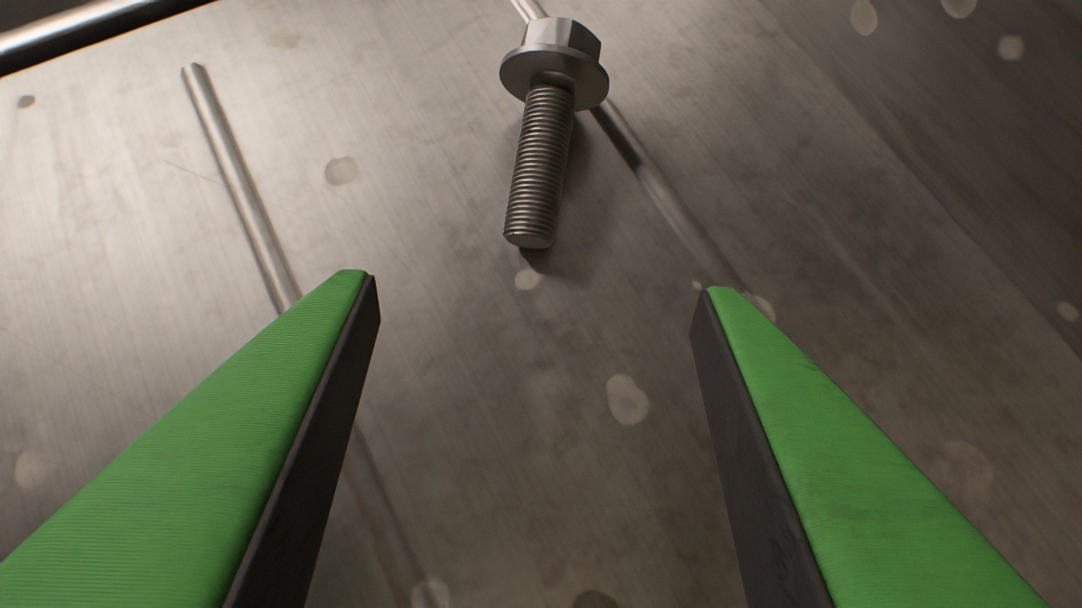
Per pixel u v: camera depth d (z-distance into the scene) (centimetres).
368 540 12.0
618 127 15.8
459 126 15.9
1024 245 13.9
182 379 13.1
